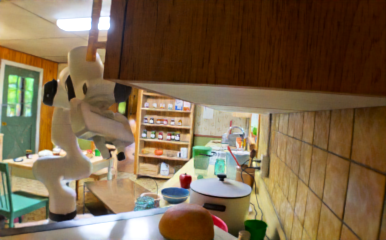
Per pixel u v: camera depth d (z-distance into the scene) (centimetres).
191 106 496.9
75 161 103.0
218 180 98.5
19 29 302.8
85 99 55.4
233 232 87.4
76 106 49.6
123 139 59.6
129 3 24.0
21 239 32.1
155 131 503.2
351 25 20.5
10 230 34.4
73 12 242.5
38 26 289.7
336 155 45.7
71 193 103.6
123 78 24.0
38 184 386.4
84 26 267.2
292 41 21.4
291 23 21.4
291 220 73.8
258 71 21.9
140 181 469.0
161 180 488.5
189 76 22.9
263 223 85.6
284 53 21.5
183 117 499.5
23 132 465.0
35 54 465.9
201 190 91.0
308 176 61.9
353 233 35.3
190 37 22.9
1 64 401.0
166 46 23.3
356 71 20.4
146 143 512.1
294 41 21.4
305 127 69.2
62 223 39.1
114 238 36.0
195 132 496.7
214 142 419.8
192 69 22.9
